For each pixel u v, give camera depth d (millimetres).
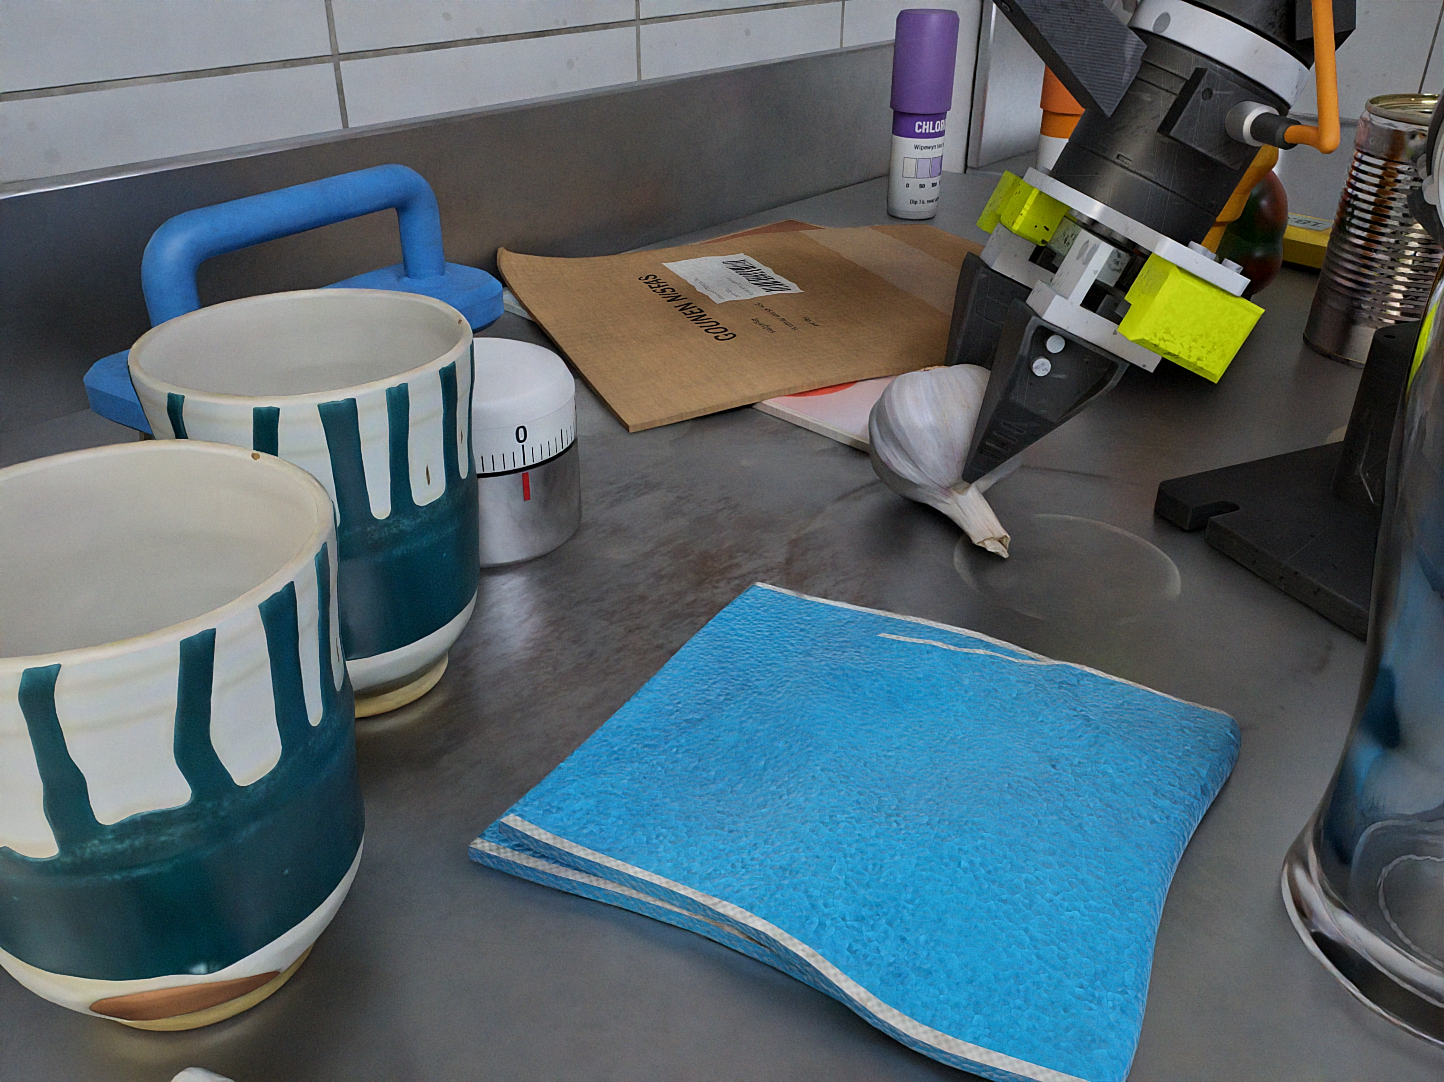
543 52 651
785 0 783
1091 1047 228
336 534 220
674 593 382
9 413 487
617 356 544
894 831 272
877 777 289
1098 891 260
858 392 516
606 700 333
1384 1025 242
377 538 286
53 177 480
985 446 390
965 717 310
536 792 293
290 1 538
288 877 220
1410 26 1458
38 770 185
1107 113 372
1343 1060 234
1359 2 1484
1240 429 496
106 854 195
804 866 262
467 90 623
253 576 249
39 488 235
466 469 307
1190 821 281
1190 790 288
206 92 523
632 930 262
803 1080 230
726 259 673
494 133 620
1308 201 1228
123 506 243
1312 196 1225
